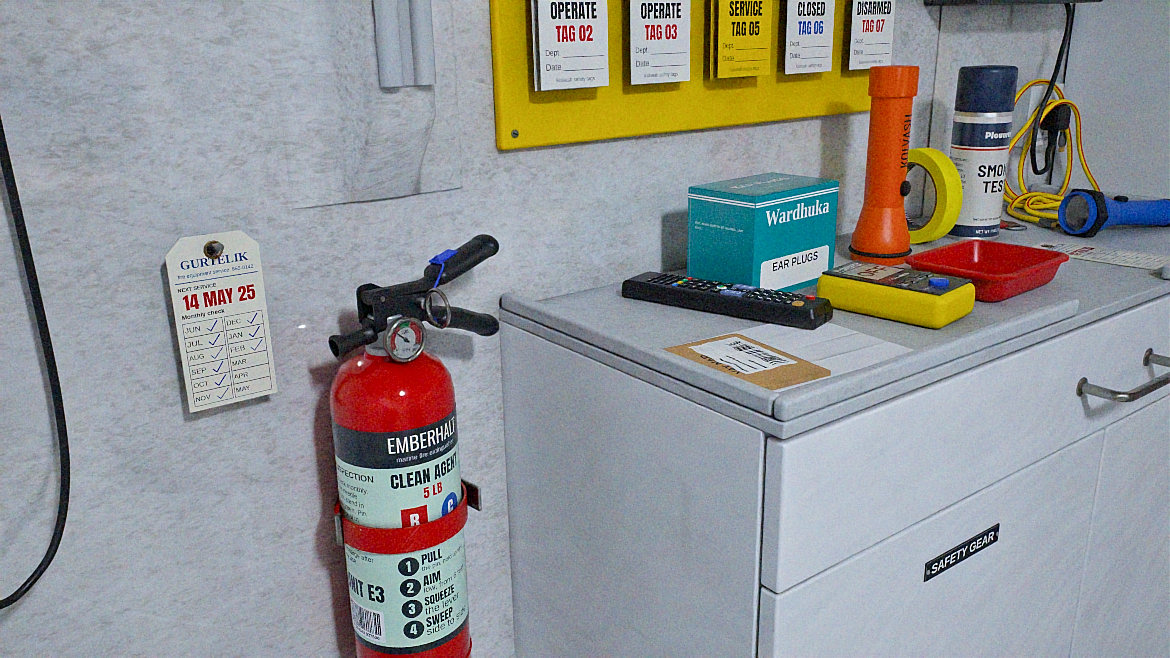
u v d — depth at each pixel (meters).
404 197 0.824
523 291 0.923
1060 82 1.423
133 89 0.678
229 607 0.816
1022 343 0.802
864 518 0.720
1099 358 0.897
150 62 0.681
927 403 0.735
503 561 0.989
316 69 0.749
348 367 0.764
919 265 0.924
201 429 0.765
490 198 0.876
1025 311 0.867
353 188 0.781
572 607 0.909
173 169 0.706
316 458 0.832
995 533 0.851
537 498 0.922
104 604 0.752
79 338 0.695
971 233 1.141
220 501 0.789
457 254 0.797
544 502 0.912
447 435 0.776
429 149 0.824
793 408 0.636
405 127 0.749
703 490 0.716
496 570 0.986
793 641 0.701
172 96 0.694
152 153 0.695
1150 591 1.124
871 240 1.032
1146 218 1.168
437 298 0.867
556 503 0.894
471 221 0.870
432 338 0.874
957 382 0.754
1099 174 1.405
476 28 0.827
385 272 0.830
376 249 0.819
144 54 0.677
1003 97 1.092
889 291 0.838
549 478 0.896
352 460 0.759
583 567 0.878
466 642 0.848
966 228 1.142
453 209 0.856
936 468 0.766
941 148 1.277
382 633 0.801
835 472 0.683
